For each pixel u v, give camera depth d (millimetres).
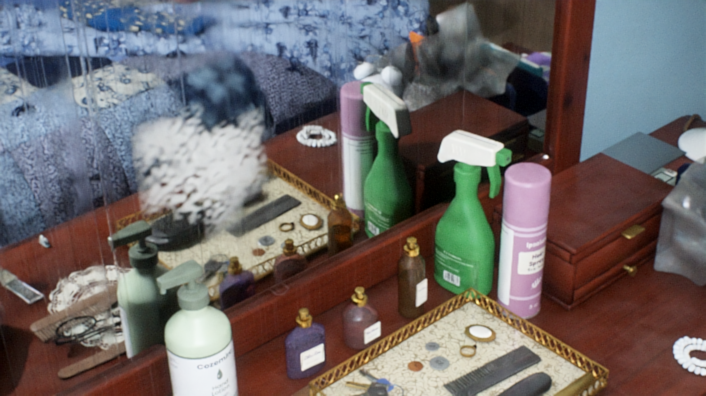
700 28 1796
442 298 1417
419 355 1309
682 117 1827
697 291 1418
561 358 1299
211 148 1158
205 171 1165
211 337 1156
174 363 1171
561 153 1580
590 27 1502
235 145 1179
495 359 1297
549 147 1578
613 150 1620
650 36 1705
